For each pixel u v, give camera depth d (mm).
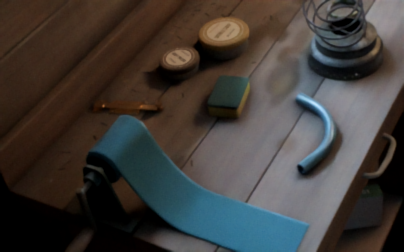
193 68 1459
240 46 1493
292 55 1478
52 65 1349
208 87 1439
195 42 1567
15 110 1290
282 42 1518
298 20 1571
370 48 1376
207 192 1216
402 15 1525
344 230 1920
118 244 1295
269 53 1495
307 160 1213
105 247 1332
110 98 1460
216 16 1633
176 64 1461
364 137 1265
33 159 1333
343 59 1374
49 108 1337
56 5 1318
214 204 1194
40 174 1318
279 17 1591
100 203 1190
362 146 1249
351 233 1909
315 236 1116
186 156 1295
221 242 1132
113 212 1188
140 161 1169
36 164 1340
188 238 1150
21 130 1284
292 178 1216
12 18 1227
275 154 1267
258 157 1266
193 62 1458
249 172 1241
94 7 1420
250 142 1298
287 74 1433
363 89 1363
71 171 1311
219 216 1173
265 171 1242
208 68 1488
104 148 1136
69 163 1328
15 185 1305
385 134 1426
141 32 1552
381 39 1419
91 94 1444
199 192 1214
